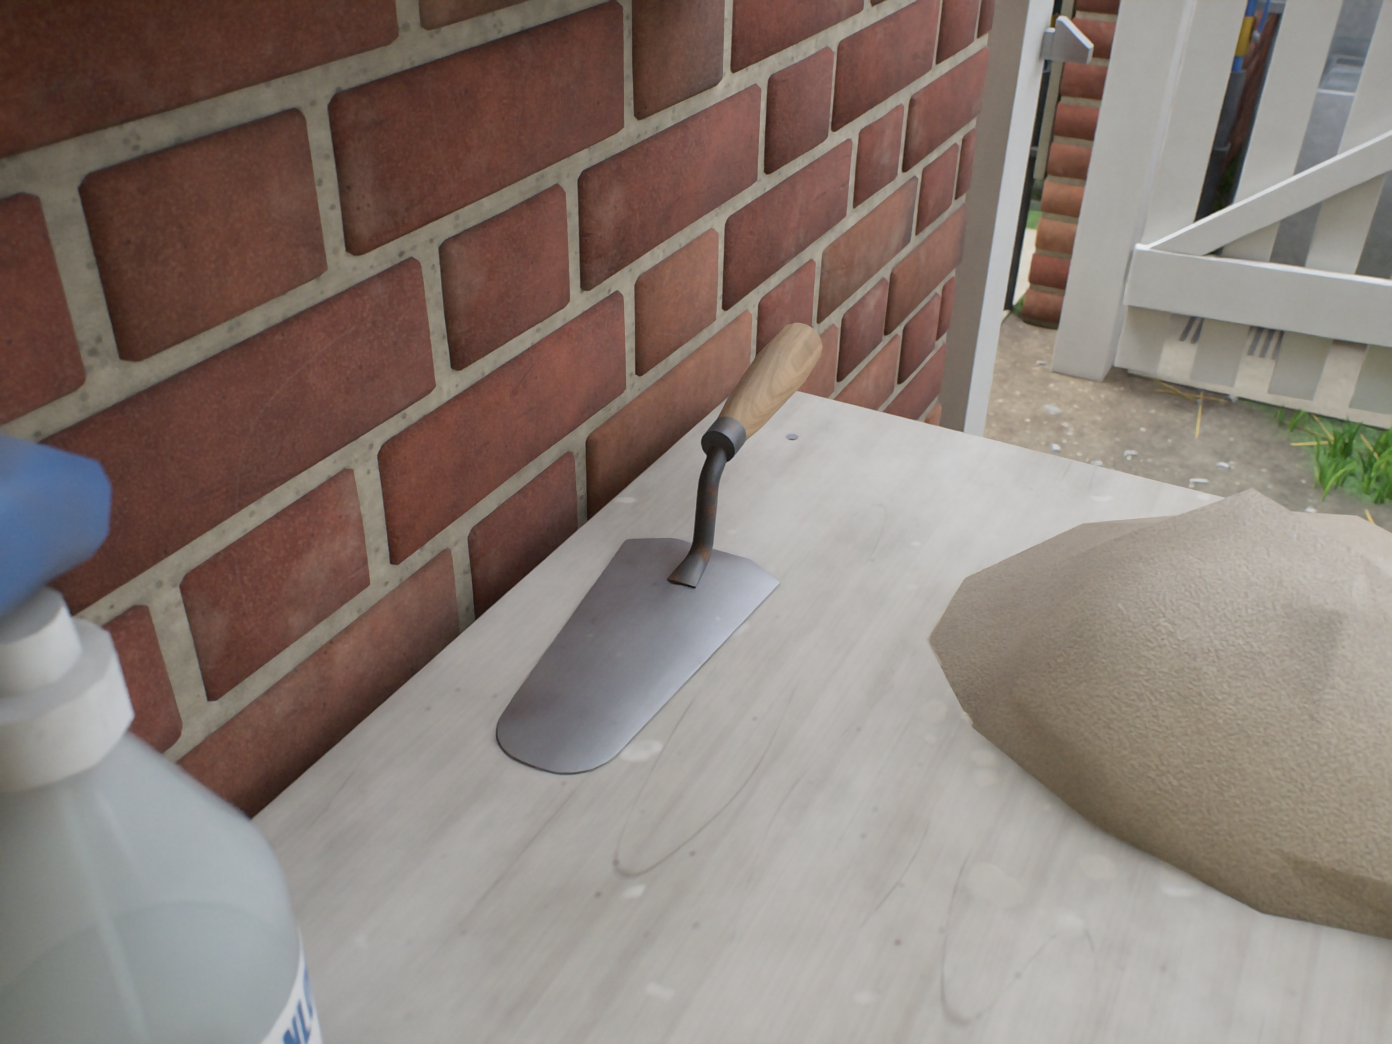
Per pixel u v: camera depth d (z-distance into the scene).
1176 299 2.323
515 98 0.581
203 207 0.442
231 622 0.512
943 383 1.539
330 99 0.488
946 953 0.463
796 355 0.697
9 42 0.367
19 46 0.370
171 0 0.409
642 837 0.507
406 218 0.537
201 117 0.438
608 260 0.696
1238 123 3.495
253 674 0.537
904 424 0.797
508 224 0.604
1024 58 1.335
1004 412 2.396
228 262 0.458
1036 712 0.542
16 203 0.383
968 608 0.628
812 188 0.930
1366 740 0.487
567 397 0.697
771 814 0.518
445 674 0.588
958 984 0.453
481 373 0.625
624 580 0.650
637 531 0.690
